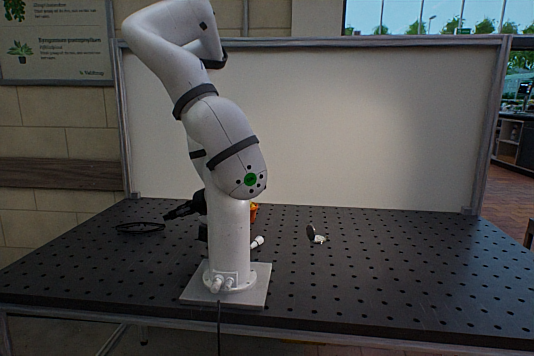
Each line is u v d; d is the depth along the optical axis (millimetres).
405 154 1264
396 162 1275
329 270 857
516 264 898
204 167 710
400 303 725
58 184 1551
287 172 1337
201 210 930
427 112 1218
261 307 691
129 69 1314
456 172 1257
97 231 1082
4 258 1703
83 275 822
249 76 1264
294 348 1581
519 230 2998
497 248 991
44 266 862
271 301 727
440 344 660
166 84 614
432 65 1178
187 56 599
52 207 1606
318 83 1240
